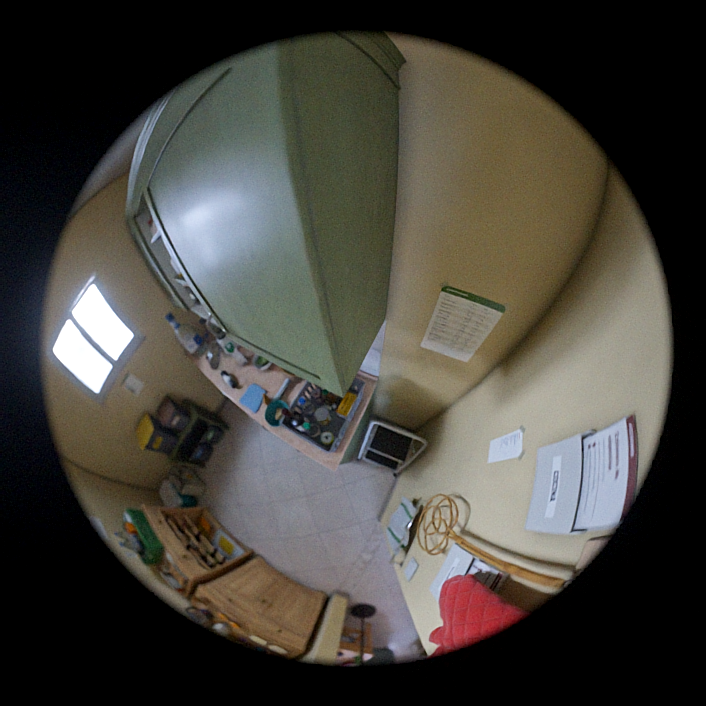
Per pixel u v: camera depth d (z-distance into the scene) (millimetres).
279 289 232
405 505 678
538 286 291
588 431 100
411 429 1596
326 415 833
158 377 1004
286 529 1058
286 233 143
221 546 747
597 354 129
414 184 280
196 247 239
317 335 268
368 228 255
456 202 271
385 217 306
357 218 212
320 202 137
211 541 753
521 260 280
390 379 1002
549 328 297
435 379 803
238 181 112
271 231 147
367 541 1005
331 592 619
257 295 274
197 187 123
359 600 551
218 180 113
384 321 665
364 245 266
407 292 523
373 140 150
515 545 112
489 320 446
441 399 920
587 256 142
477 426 541
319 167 111
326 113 72
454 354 623
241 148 75
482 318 455
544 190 135
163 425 889
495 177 184
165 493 801
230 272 255
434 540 359
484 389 600
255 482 1332
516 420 339
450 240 345
